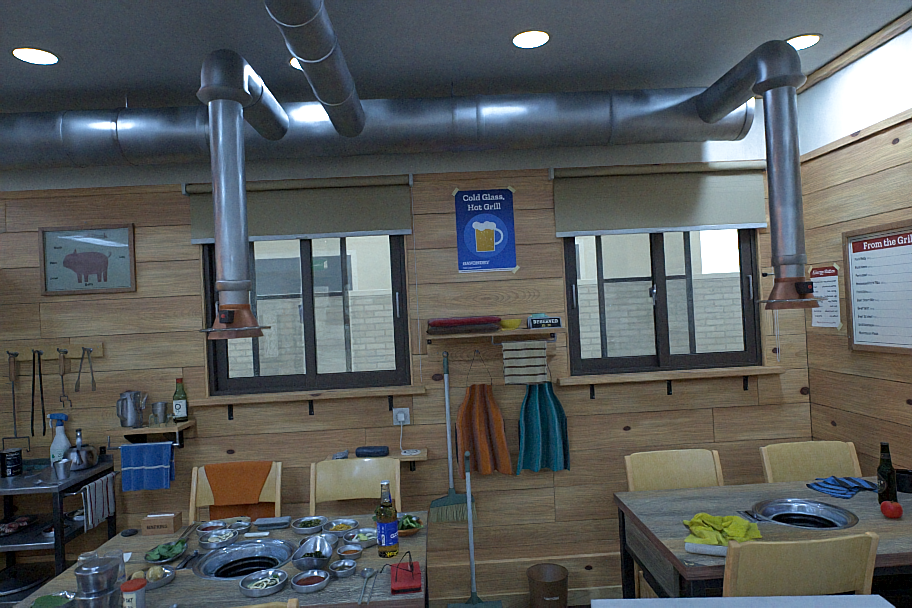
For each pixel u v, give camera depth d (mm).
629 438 3086
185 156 2698
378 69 2612
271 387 3084
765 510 2276
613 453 3082
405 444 3044
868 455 2716
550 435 3021
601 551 3073
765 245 3127
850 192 2744
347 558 1954
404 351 3078
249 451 3015
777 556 1640
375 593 1718
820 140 2940
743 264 3150
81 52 2310
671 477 2651
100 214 3004
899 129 2440
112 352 2997
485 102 2690
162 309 3009
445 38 2348
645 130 2740
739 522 2024
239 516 2897
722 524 2040
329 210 3026
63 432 2917
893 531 1971
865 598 1252
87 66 2436
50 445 2979
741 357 3143
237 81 2000
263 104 2295
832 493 2367
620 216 3081
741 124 2749
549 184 3089
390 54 2468
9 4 1948
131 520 2989
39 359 2931
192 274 3016
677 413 3097
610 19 2261
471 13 2161
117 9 2012
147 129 2620
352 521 2276
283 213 3018
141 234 3010
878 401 2634
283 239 3008
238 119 2021
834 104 2826
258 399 2951
